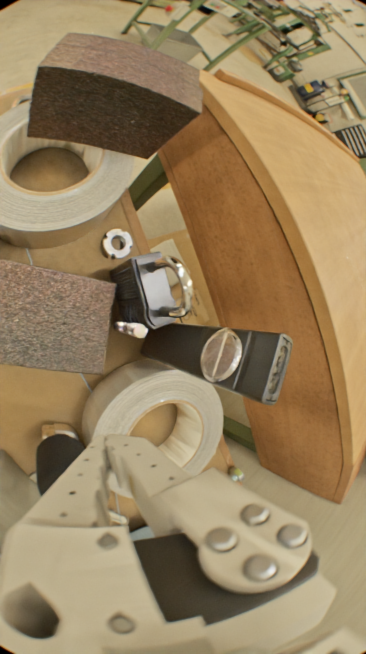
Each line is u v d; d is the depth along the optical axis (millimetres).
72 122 89
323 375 175
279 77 1848
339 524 192
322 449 211
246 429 399
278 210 138
